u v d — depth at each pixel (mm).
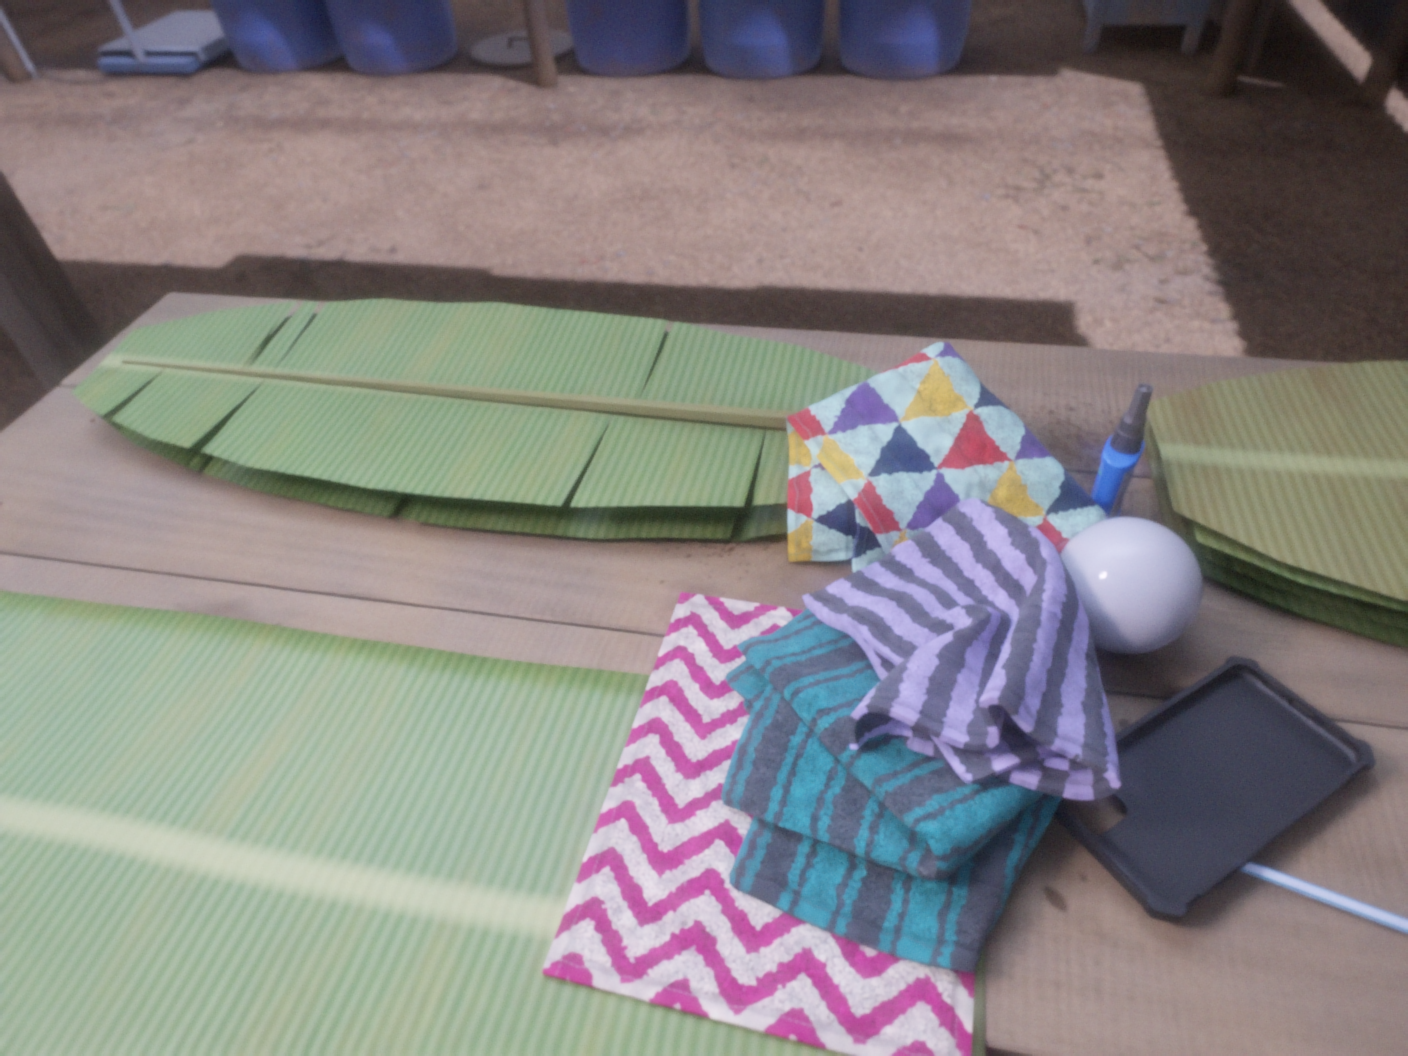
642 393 681
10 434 757
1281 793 457
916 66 3263
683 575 598
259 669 559
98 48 3862
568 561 613
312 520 658
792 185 2702
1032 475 566
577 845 464
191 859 470
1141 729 487
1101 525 509
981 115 3015
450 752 508
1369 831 447
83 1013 418
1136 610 480
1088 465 652
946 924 410
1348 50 3267
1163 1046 385
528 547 625
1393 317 2028
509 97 3397
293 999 417
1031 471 566
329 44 3804
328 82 3644
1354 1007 391
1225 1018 391
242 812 488
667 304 2243
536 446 647
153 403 713
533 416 673
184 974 428
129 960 434
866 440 581
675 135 3036
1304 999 395
